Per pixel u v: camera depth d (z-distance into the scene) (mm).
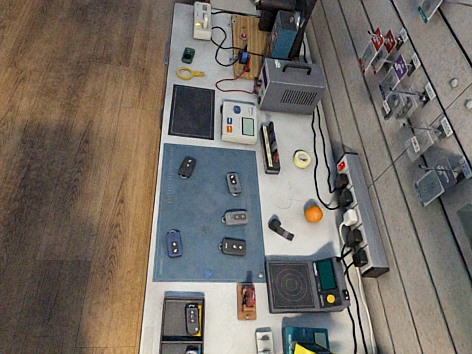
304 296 942
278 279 952
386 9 1028
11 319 1533
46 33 2495
